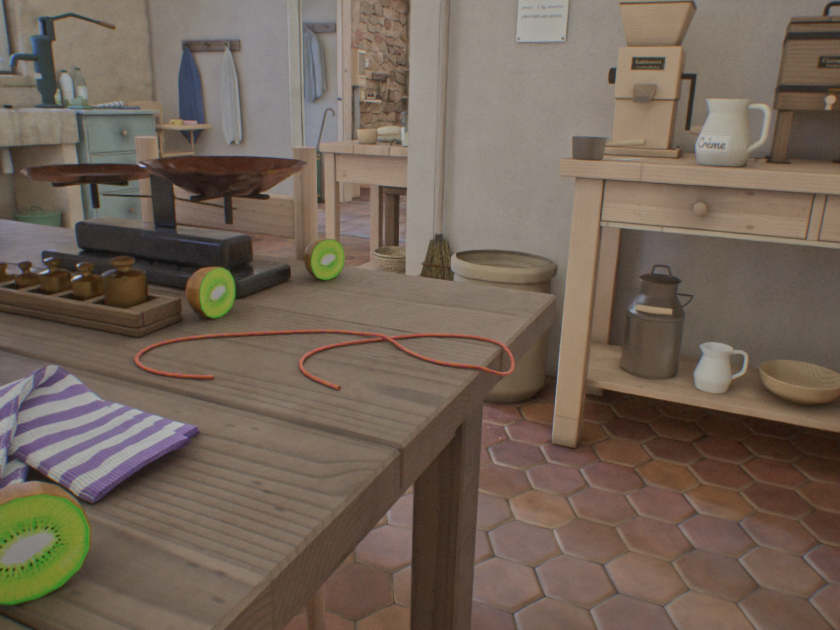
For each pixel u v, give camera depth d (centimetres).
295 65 503.3
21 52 451.7
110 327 68.4
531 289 223.2
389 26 894.1
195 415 51.6
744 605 142.9
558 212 243.4
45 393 47.5
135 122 472.4
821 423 182.2
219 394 55.2
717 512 175.5
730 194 170.9
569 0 223.8
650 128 196.6
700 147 173.7
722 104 168.7
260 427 50.0
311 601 123.6
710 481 190.0
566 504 177.3
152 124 486.3
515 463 196.7
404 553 156.5
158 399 54.2
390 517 169.8
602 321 235.6
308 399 54.7
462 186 255.9
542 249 249.4
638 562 155.4
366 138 300.0
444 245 259.3
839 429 180.8
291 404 53.8
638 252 235.5
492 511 173.4
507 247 254.9
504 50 236.6
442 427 54.8
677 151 194.9
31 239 111.1
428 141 256.7
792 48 177.8
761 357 227.8
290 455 46.2
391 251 338.8
